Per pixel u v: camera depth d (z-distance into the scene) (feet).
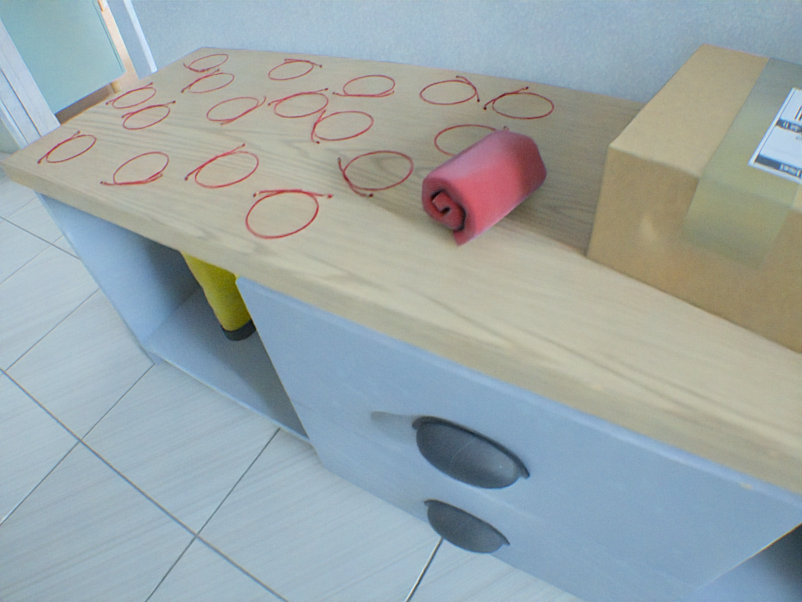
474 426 1.188
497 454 1.185
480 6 1.739
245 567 2.059
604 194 0.984
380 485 1.921
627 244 1.018
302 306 1.242
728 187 0.793
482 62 1.896
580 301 1.032
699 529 0.994
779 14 1.274
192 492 2.324
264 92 1.959
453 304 1.061
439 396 1.174
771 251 0.806
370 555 2.060
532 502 1.322
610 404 0.896
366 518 2.176
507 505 1.429
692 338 0.936
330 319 1.203
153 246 2.611
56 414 2.709
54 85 5.451
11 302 3.460
